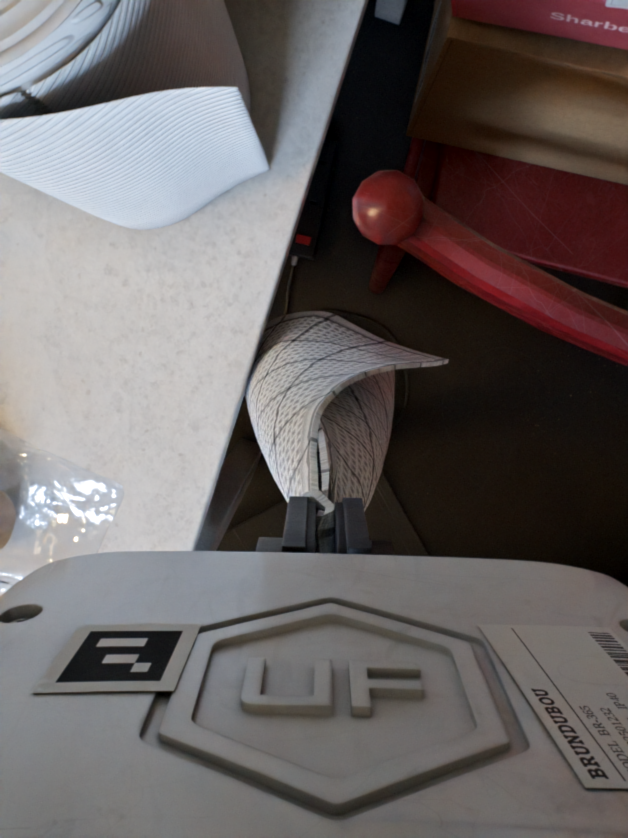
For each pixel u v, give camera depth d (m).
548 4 0.395
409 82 1.113
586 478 1.200
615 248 0.708
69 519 0.458
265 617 0.097
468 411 1.187
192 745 0.069
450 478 1.204
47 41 0.192
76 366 0.443
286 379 0.374
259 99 0.419
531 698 0.078
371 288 1.133
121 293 0.436
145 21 0.217
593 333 0.400
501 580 0.110
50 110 0.224
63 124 0.214
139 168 0.279
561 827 0.060
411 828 0.059
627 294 1.154
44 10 0.190
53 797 0.062
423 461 1.200
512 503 1.208
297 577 0.108
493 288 0.400
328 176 1.101
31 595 0.103
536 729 0.073
